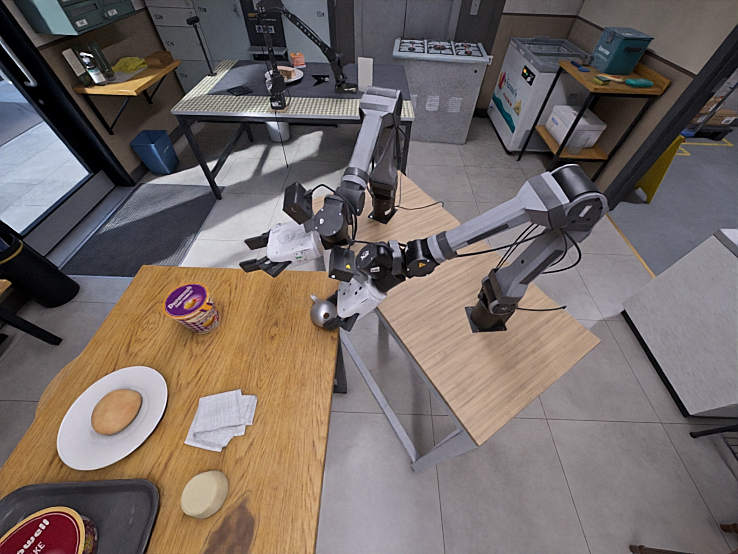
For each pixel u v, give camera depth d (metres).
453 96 2.892
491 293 0.657
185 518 0.488
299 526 0.485
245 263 0.593
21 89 1.892
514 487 1.287
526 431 1.431
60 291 1.772
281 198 2.557
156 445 0.554
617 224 2.448
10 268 1.538
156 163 2.640
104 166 2.445
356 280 0.604
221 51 2.861
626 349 1.723
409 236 0.964
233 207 2.462
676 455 1.382
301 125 3.456
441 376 0.670
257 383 0.631
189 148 3.056
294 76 2.290
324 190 2.648
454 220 1.021
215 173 2.419
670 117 1.957
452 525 1.201
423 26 3.134
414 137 3.260
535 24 3.001
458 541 1.170
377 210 0.981
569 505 1.252
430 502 1.247
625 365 1.660
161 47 2.883
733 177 2.966
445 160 3.034
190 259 2.082
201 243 2.185
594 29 2.695
